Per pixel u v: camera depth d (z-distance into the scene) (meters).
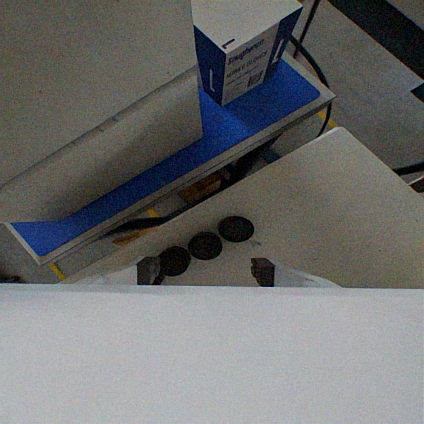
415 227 0.140
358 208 0.144
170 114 0.159
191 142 0.235
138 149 0.185
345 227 0.144
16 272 1.207
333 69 1.058
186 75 0.129
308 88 0.244
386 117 1.027
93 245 1.164
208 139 0.254
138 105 0.132
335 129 0.149
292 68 0.247
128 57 0.096
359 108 1.041
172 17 0.089
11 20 0.064
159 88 0.129
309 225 0.147
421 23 0.238
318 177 0.147
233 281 0.151
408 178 1.011
